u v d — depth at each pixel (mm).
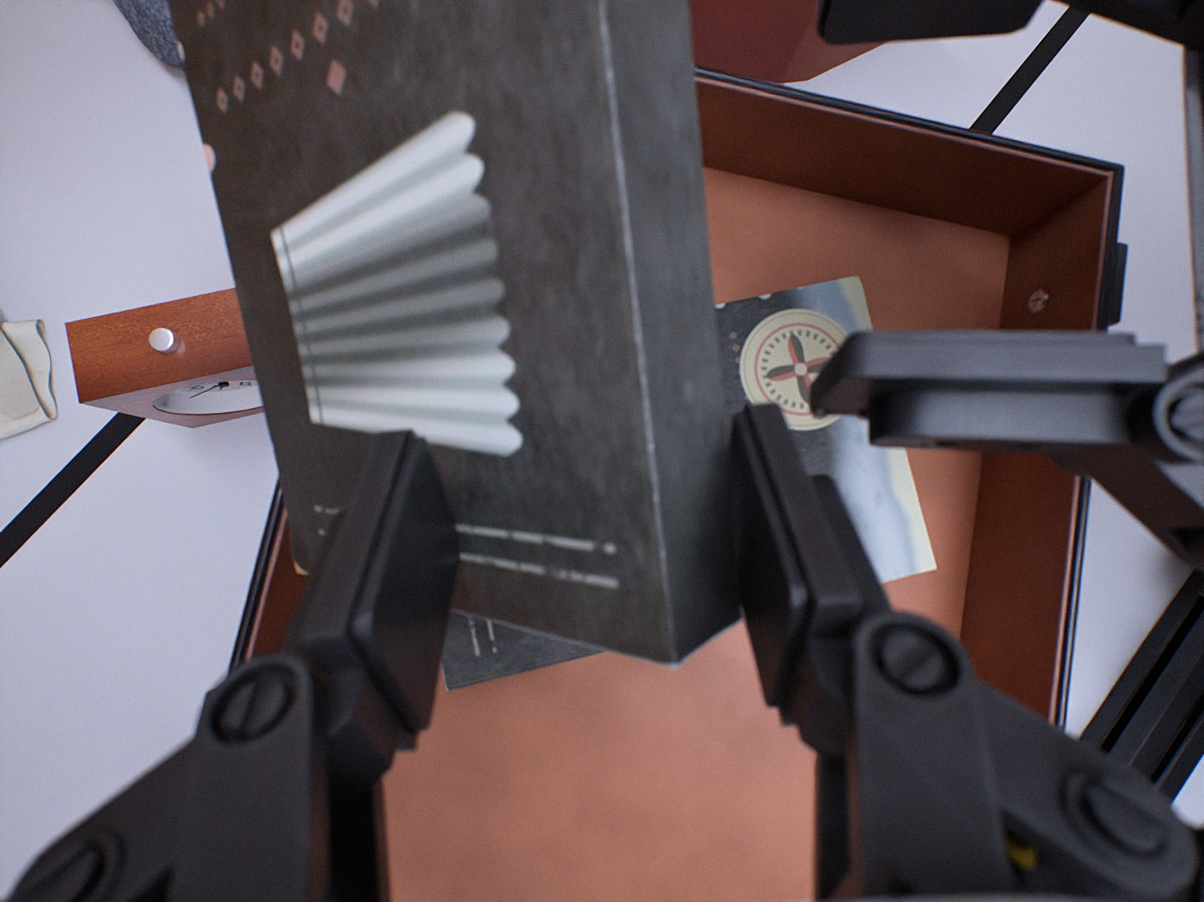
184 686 405
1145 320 477
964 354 84
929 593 236
